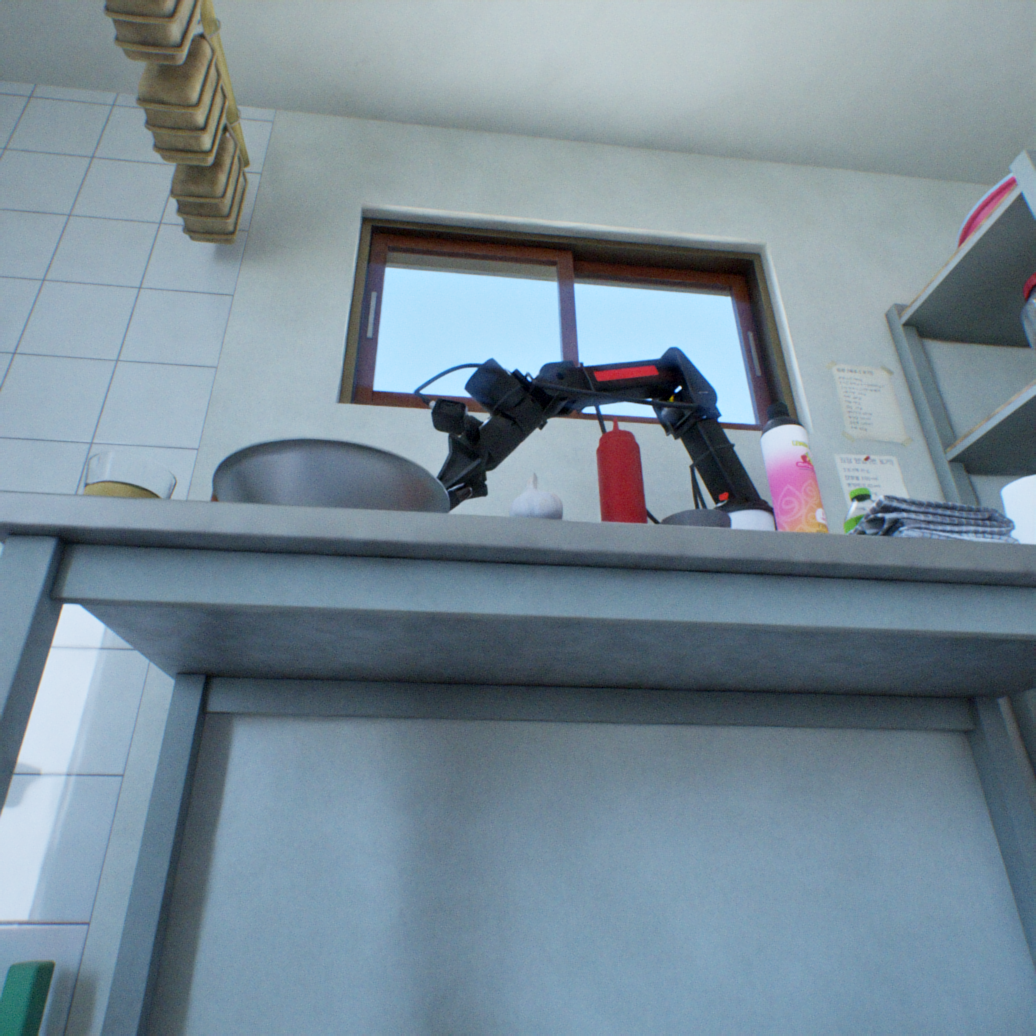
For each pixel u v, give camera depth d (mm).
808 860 1137
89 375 1397
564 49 1685
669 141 1897
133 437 1346
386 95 1786
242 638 927
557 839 1109
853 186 1944
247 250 1592
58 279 1495
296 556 674
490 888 1068
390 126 1840
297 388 1438
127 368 1414
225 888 1030
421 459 1395
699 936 1070
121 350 1432
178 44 1151
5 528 629
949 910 1127
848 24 1634
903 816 1186
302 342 1492
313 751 1128
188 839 1053
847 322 1702
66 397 1369
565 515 1374
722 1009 1031
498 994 1008
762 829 1151
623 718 1152
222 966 987
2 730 571
